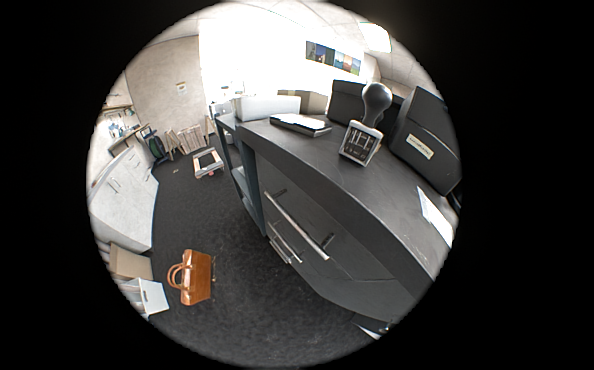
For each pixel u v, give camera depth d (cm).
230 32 86.8
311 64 237.8
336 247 15.5
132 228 40.7
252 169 32.7
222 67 321.6
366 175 9.0
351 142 9.4
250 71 414.3
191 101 175.5
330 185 8.6
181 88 137.1
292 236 32.4
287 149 11.8
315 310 42.3
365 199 6.8
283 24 74.4
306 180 11.0
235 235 89.1
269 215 44.3
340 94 20.4
